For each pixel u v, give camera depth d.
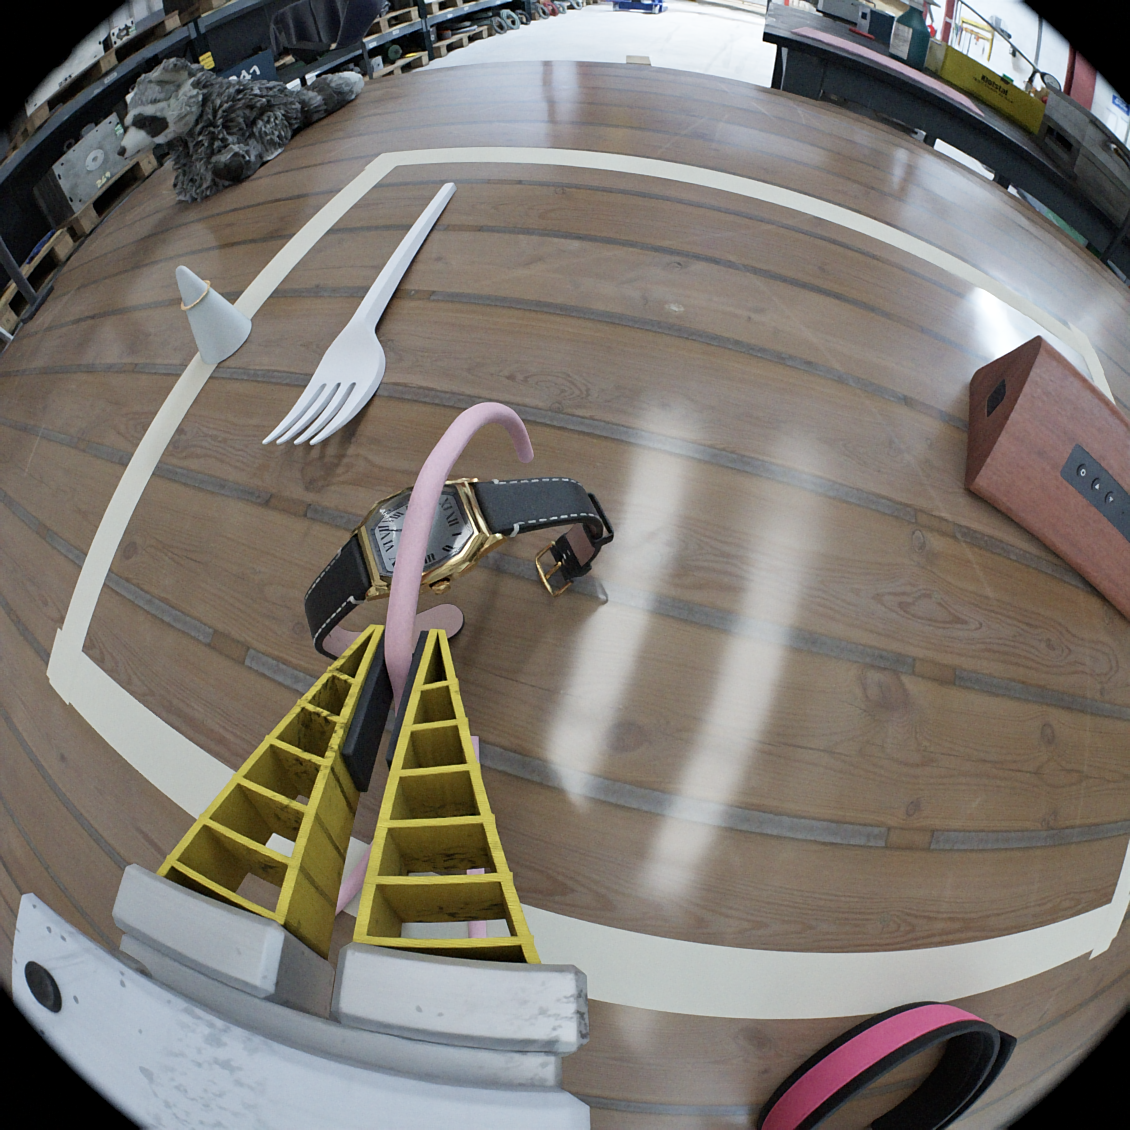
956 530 0.176
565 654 0.166
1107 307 0.263
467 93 0.369
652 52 2.619
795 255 0.239
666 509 0.183
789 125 0.327
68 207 0.983
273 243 0.270
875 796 0.143
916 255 0.247
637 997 0.122
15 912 0.095
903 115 0.442
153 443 0.210
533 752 0.155
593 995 0.123
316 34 1.094
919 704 0.153
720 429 0.195
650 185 0.267
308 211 0.283
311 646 0.169
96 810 0.140
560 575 0.175
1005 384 0.161
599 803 0.148
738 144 0.299
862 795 0.143
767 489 0.185
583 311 0.221
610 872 0.140
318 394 0.206
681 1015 0.118
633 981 0.125
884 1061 0.076
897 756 0.147
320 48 1.064
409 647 0.094
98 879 0.126
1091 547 0.151
